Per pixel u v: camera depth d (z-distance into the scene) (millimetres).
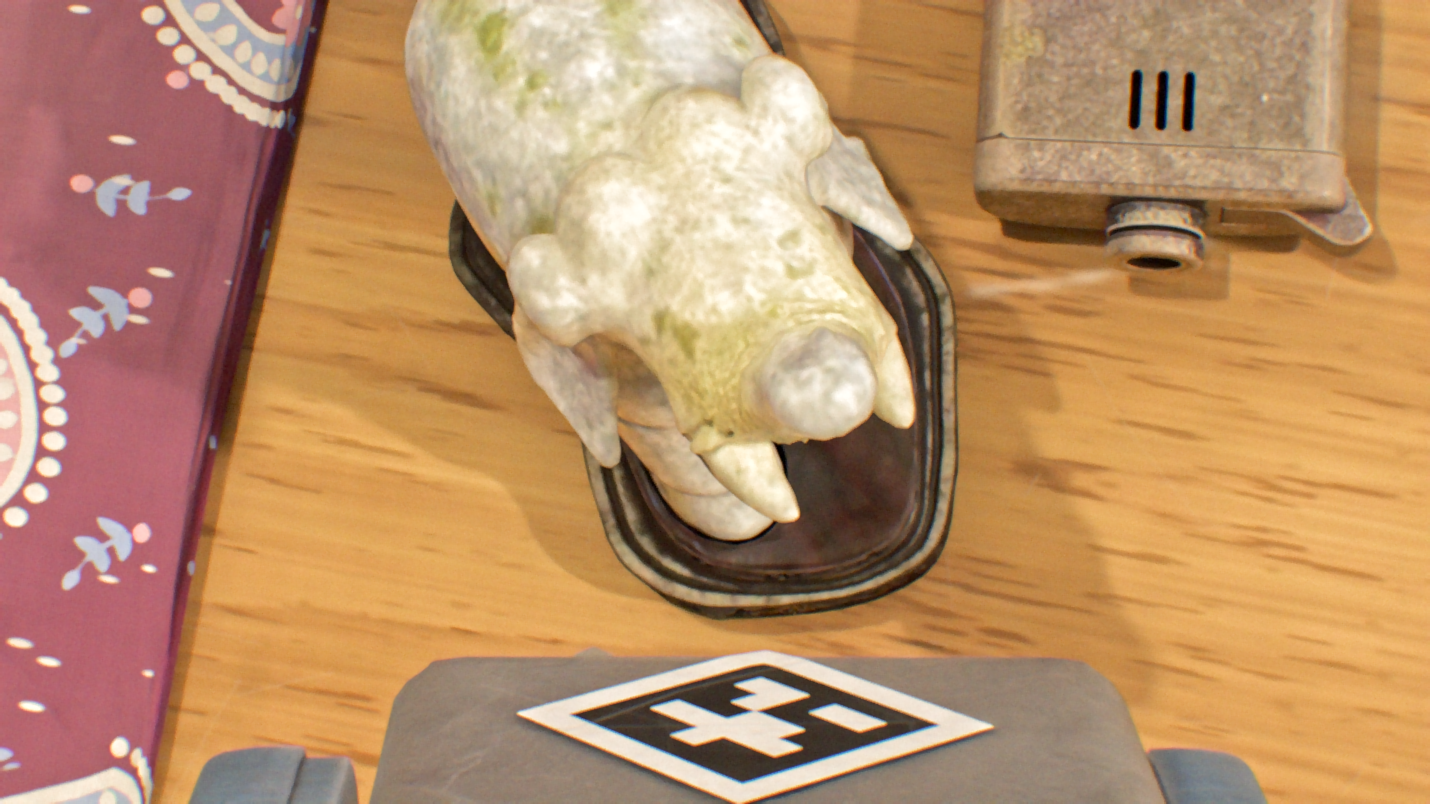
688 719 141
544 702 144
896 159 480
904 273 463
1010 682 146
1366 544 458
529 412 479
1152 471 465
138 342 480
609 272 388
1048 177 455
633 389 415
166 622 474
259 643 476
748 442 390
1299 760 453
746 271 383
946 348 460
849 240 421
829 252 388
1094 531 464
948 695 145
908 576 460
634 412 419
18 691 473
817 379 362
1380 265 467
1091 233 474
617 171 390
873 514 446
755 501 389
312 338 486
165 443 478
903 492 446
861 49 485
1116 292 471
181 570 475
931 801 133
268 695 474
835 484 448
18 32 494
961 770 136
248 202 486
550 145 401
